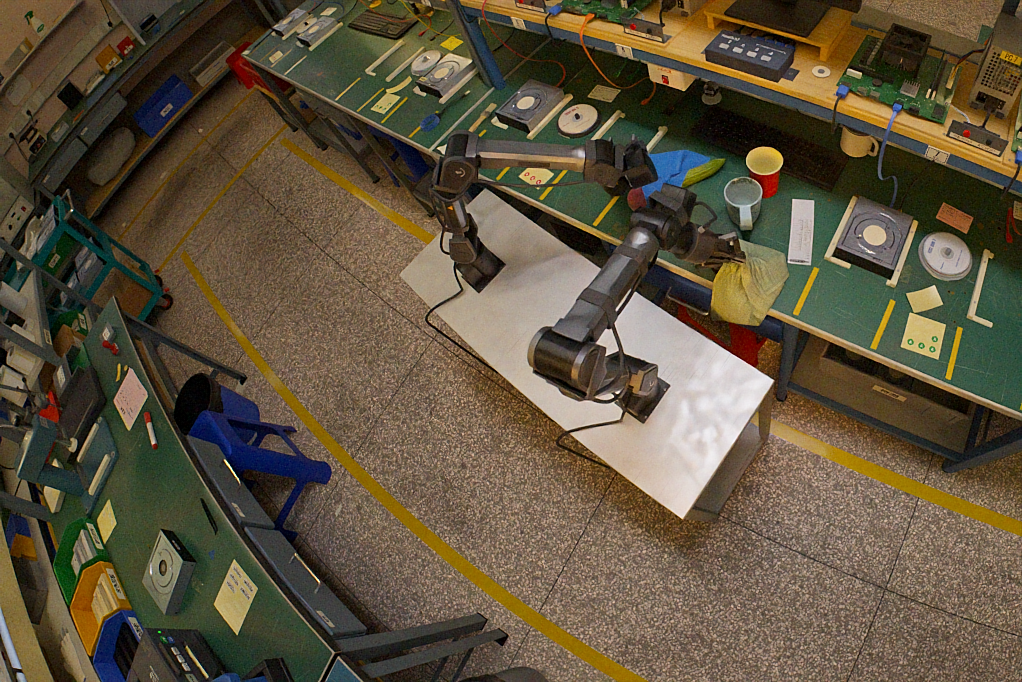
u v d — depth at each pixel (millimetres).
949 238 1181
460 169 800
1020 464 1629
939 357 1035
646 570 1413
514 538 1427
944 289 1124
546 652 1241
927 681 1245
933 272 1138
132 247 1891
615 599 1356
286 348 1694
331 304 1828
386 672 717
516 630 1267
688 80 1089
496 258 1136
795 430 1686
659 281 1261
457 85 1443
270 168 2254
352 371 1678
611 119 1358
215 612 602
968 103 940
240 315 1749
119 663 411
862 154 1321
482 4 1127
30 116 1268
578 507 1504
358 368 1687
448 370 1722
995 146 854
